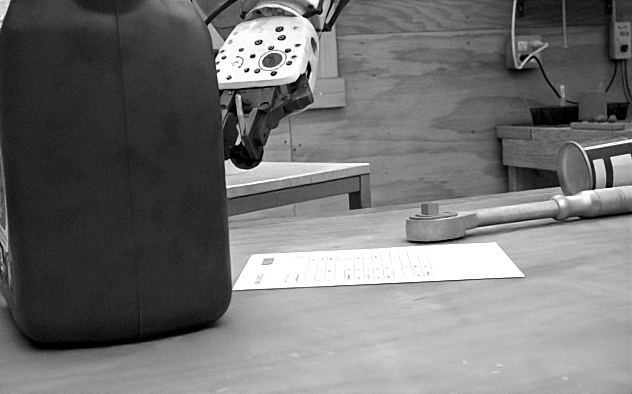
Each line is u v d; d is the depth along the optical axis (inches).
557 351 21.29
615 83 141.03
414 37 128.53
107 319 23.32
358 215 43.59
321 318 25.37
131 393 20.03
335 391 19.43
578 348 21.43
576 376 19.52
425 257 32.69
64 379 21.27
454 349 21.88
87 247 23.07
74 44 22.74
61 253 23.02
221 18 46.38
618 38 138.79
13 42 22.89
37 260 23.04
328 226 40.88
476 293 27.21
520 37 132.06
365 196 65.21
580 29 138.05
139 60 23.10
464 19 131.05
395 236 37.44
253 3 42.71
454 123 131.78
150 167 23.33
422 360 21.19
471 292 27.36
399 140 128.93
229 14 46.06
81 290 23.15
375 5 126.07
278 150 122.76
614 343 21.66
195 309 24.25
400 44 127.86
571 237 35.11
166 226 23.64
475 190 133.83
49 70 22.73
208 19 44.48
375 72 126.86
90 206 22.98
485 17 132.21
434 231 35.34
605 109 122.03
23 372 21.97
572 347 21.53
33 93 22.72
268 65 39.76
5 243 25.37
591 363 20.31
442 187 131.89
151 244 23.48
